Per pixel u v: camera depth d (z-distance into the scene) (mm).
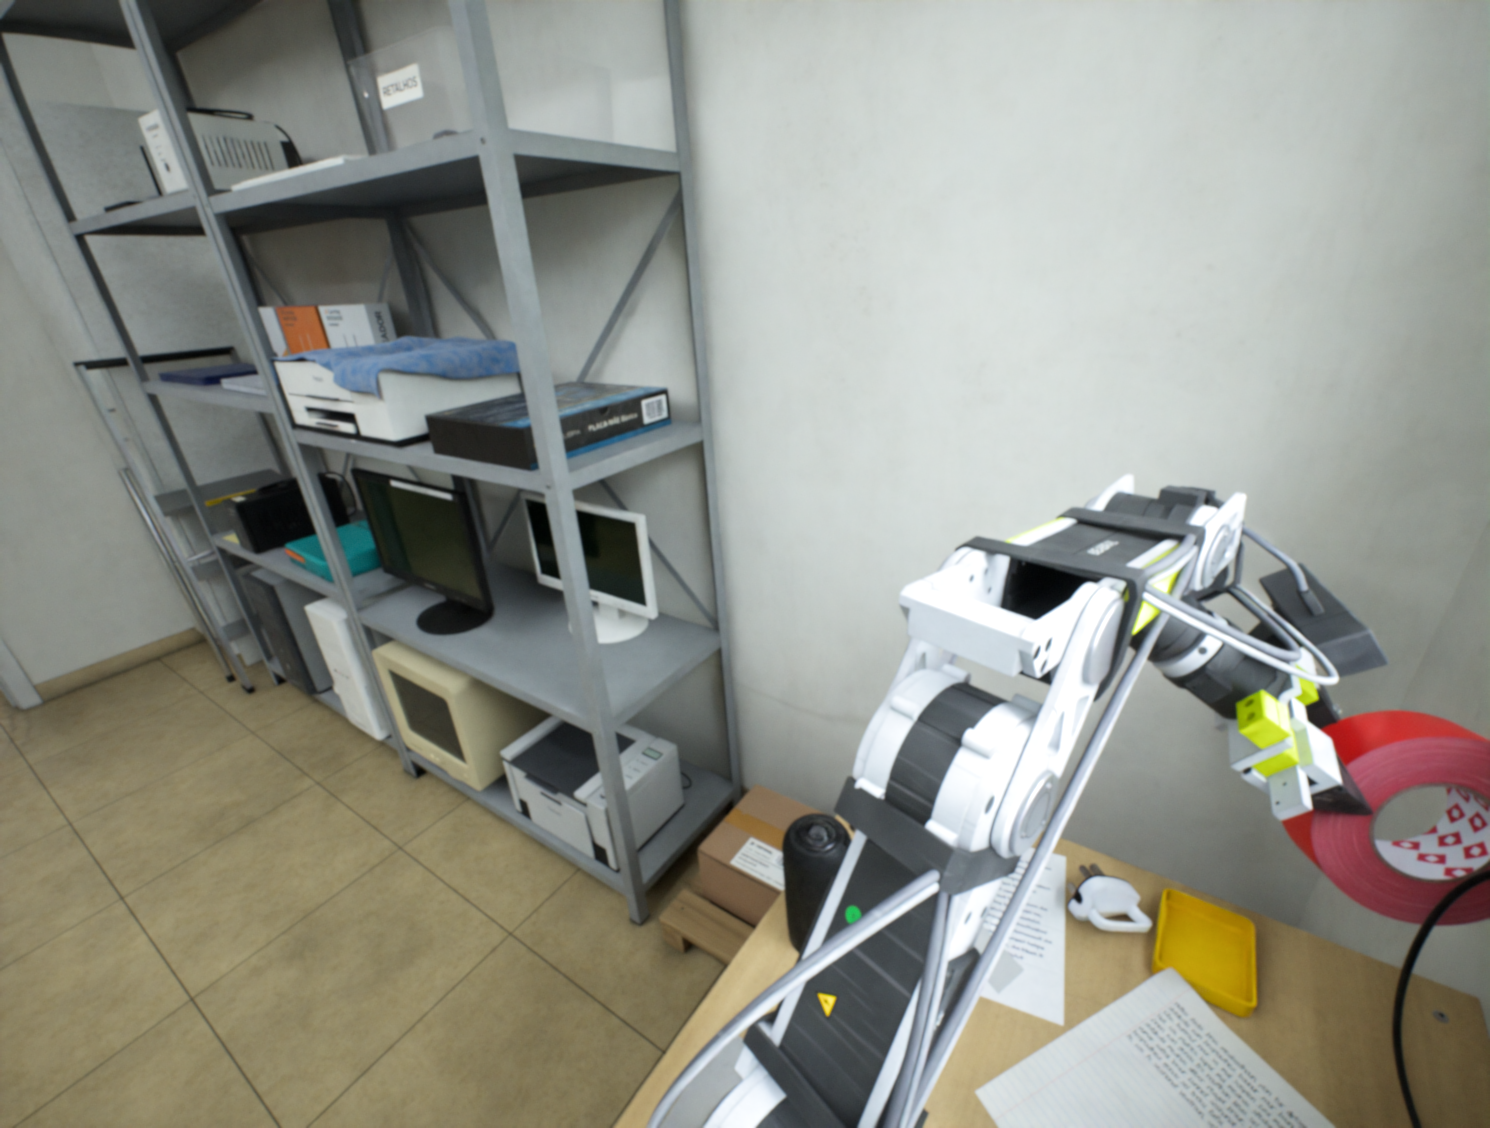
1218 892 1094
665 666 1378
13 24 1611
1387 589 814
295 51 1595
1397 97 660
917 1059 268
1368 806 453
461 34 770
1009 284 921
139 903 1565
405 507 1477
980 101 856
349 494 2388
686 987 1311
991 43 826
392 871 1609
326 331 1801
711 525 1359
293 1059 1228
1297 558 854
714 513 1359
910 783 290
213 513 2349
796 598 1370
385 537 1595
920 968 298
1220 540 400
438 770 1791
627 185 1211
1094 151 810
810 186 1024
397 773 1934
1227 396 830
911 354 1038
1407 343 723
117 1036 1285
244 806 1841
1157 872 1144
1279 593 478
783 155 1028
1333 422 782
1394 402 746
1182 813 1076
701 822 1577
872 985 309
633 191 1209
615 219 1256
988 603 350
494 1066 1196
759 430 1259
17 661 2315
